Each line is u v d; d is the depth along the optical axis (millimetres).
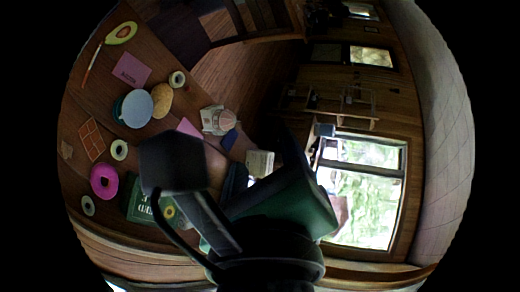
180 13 713
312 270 75
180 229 633
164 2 854
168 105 475
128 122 327
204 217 59
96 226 254
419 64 1896
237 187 158
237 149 915
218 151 796
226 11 1570
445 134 1196
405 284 485
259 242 67
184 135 56
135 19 319
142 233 471
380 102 2486
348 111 2635
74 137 243
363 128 2374
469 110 486
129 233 421
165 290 424
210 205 61
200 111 667
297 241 70
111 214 366
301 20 1449
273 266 63
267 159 935
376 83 2646
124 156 403
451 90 900
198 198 58
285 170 105
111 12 189
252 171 976
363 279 599
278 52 2733
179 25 743
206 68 1566
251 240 68
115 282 208
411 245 1451
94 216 300
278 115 2547
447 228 685
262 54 2345
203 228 61
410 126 2135
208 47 974
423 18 871
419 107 2147
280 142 155
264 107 2602
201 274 627
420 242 1229
